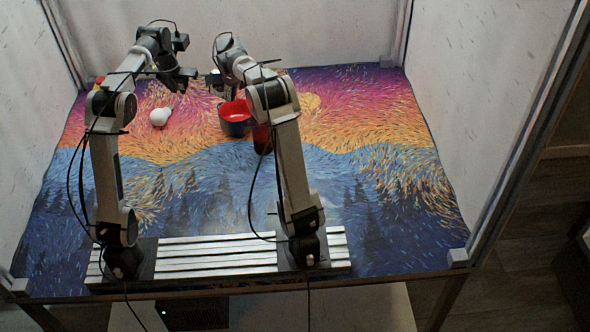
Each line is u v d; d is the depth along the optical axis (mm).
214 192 1308
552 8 736
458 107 1186
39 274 1140
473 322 1919
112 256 1018
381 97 1570
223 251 1124
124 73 974
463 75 1138
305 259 1058
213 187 1321
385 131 1452
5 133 1172
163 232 1219
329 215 1236
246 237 1150
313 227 1022
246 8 1524
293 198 973
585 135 2443
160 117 1473
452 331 1898
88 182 1354
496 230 990
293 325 1718
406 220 1213
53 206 1295
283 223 984
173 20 1540
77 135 1503
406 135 1436
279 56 1676
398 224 1206
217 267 1095
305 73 1682
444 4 1223
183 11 1518
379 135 1441
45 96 1408
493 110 990
